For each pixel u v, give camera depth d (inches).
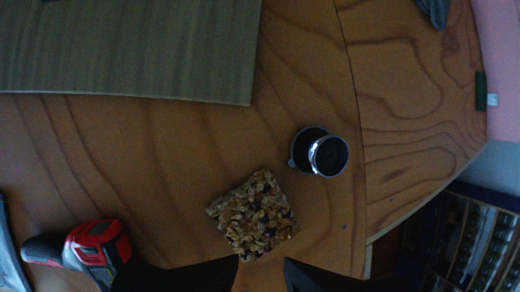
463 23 12.19
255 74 7.80
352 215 10.20
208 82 6.81
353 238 10.54
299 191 9.02
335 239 10.12
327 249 10.08
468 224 40.30
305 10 7.97
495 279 31.85
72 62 5.31
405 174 11.11
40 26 4.58
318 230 9.68
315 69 8.45
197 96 6.77
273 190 7.86
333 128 9.07
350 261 10.84
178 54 6.39
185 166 7.55
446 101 11.82
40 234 5.91
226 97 7.04
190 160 7.57
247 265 8.87
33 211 5.75
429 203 54.35
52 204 6.06
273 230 8.08
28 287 5.39
